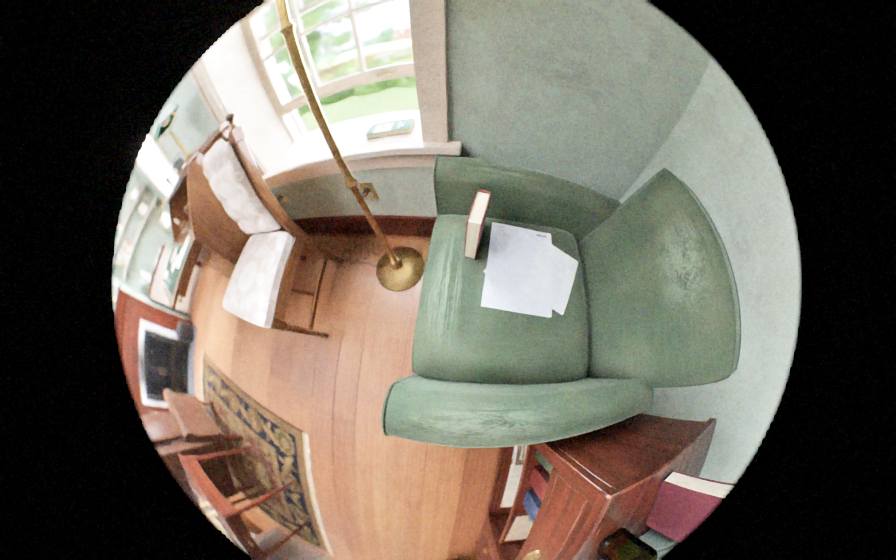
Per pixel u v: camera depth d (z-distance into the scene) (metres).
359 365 0.867
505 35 0.187
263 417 0.666
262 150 0.487
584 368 0.479
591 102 0.308
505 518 0.431
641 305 0.377
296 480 0.513
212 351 0.766
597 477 0.156
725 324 0.121
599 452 0.237
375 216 0.987
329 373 0.841
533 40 0.184
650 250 0.356
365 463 0.665
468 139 0.543
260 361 0.817
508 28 0.164
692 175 0.222
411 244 1.113
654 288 0.338
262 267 0.532
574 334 0.498
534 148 0.533
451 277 0.553
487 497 0.601
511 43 0.208
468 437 0.278
